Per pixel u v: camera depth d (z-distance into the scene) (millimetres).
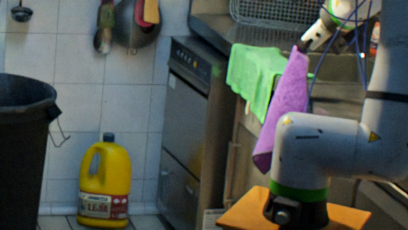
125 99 4489
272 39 4085
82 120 4481
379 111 2501
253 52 3823
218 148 4073
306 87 3266
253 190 2793
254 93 3671
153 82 4491
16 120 3902
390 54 2512
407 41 2502
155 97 4509
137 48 4378
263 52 3847
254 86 3665
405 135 2487
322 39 3135
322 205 2578
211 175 4094
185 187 4236
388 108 2491
